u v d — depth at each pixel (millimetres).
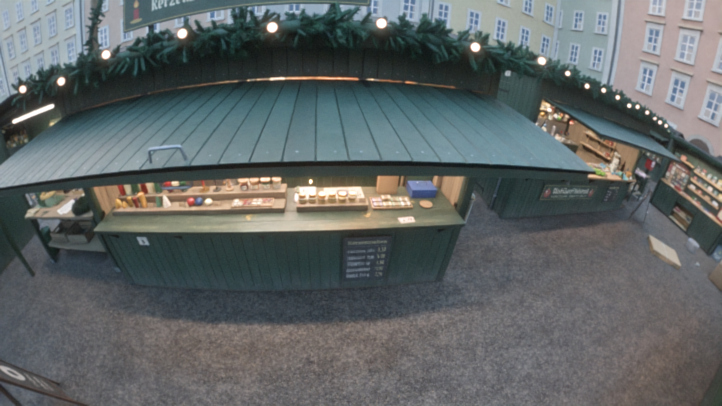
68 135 908
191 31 999
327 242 2305
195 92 1324
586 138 5389
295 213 2182
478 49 1172
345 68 1566
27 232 2279
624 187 4139
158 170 676
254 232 1951
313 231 2019
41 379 838
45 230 2200
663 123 2788
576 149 5724
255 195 2211
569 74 2396
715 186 2838
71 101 1220
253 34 1064
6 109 859
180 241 2090
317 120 986
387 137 902
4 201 1764
